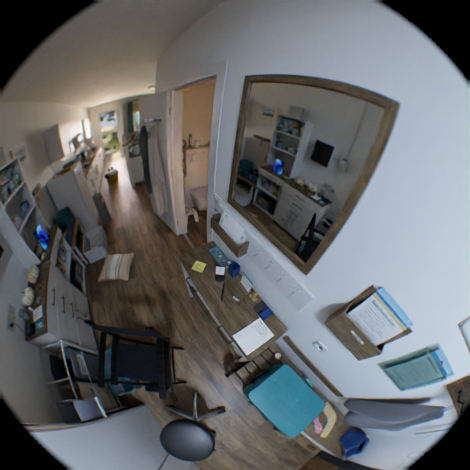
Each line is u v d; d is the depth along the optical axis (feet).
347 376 1.912
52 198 4.444
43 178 3.440
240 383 2.819
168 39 1.745
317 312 2.225
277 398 2.150
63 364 1.884
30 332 1.154
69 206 5.351
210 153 2.964
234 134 2.246
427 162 0.529
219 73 1.724
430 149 0.453
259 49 1.038
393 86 0.407
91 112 10.433
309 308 2.354
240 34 0.975
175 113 3.987
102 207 7.179
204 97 5.878
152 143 4.645
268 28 0.701
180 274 6.551
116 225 7.933
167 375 2.448
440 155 0.390
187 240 7.912
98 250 5.888
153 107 4.030
